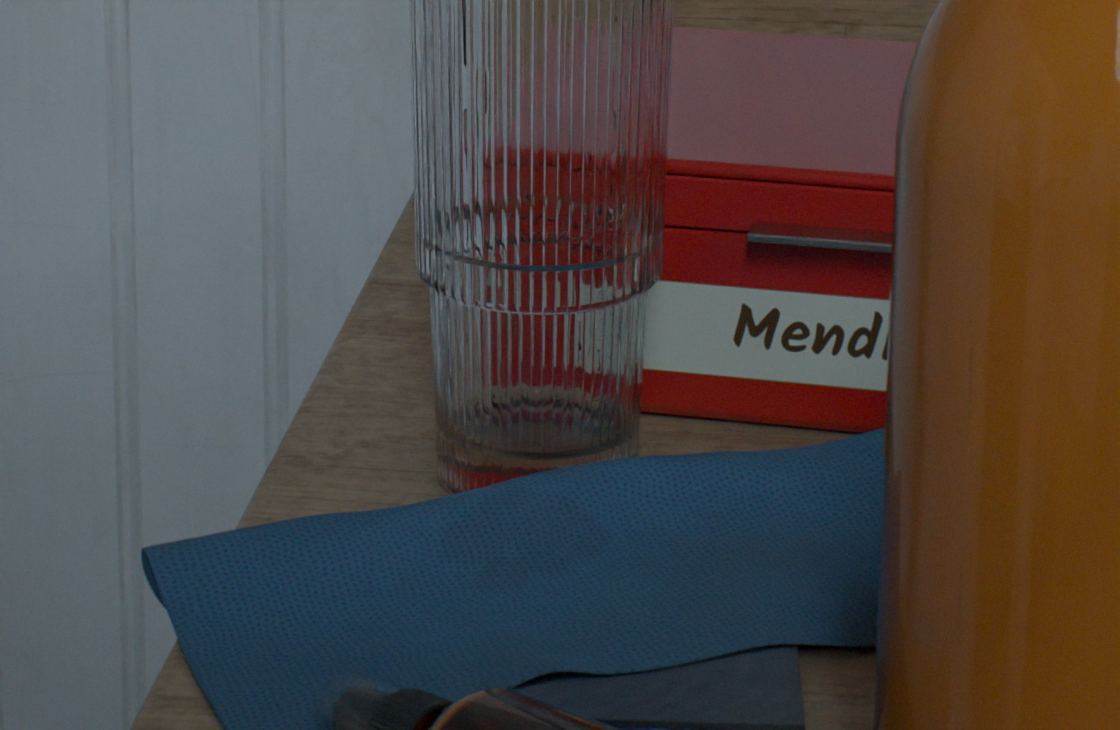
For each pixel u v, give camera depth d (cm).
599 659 76.5
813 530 84.8
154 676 129.3
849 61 102.8
